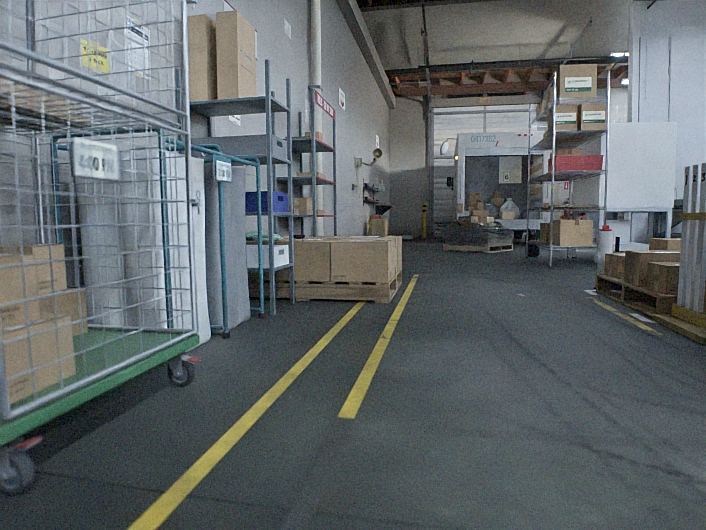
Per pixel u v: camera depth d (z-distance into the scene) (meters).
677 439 1.129
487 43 10.175
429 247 9.115
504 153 9.351
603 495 0.909
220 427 1.249
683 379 1.557
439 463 1.054
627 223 5.748
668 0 7.862
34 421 0.930
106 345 1.460
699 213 2.184
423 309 2.879
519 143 9.241
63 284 1.563
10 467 0.903
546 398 1.426
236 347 2.048
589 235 5.101
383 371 1.711
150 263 1.782
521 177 11.501
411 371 1.707
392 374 1.677
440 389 1.522
